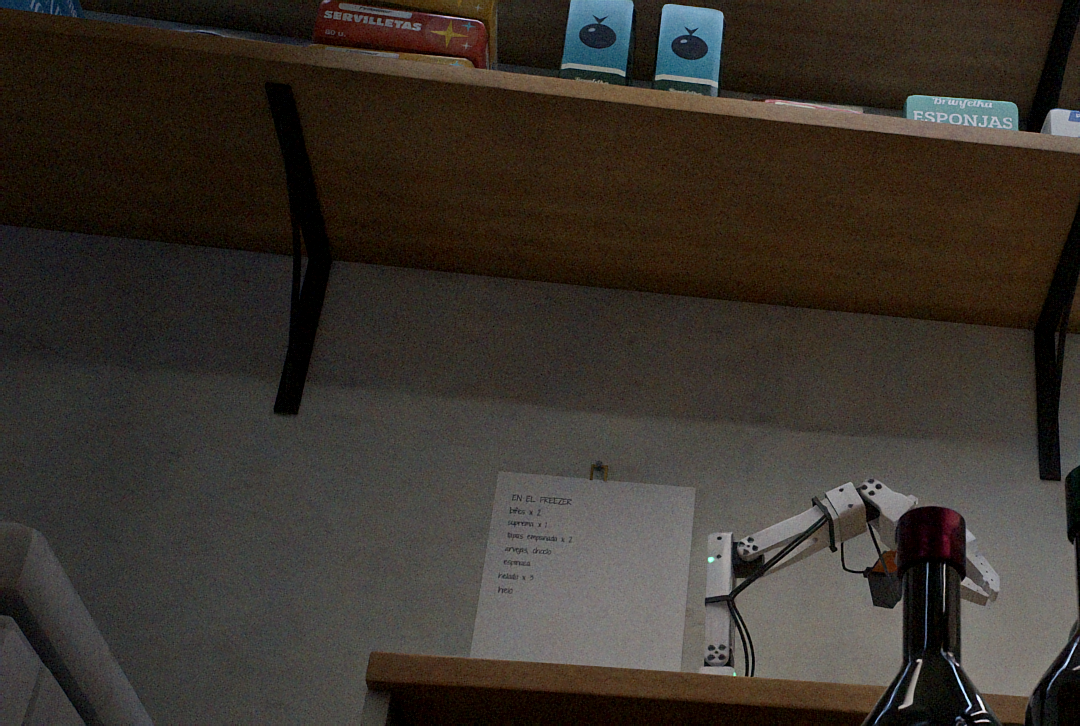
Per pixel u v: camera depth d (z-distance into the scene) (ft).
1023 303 6.421
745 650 5.135
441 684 4.040
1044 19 6.622
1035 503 6.169
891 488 6.113
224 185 5.924
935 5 6.567
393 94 5.531
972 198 5.915
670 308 6.379
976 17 6.616
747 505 5.992
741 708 4.137
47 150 5.796
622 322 6.315
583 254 6.206
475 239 6.144
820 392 6.282
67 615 3.379
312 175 5.870
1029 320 6.512
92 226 6.127
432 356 6.119
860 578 5.907
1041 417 6.344
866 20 6.635
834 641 5.768
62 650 3.397
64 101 5.597
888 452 6.190
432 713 4.179
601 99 5.538
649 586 5.763
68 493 5.649
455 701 4.116
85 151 5.796
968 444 6.259
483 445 5.963
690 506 5.946
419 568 5.688
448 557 5.723
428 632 5.576
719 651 5.104
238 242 6.185
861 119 5.658
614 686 4.096
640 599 5.733
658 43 6.137
